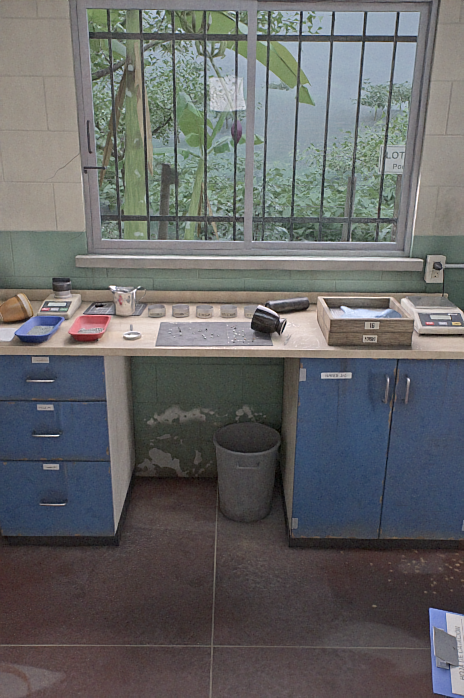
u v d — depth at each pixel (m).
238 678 1.987
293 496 2.436
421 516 2.468
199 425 2.993
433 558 2.539
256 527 2.714
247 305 2.717
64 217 2.651
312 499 2.441
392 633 2.168
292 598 2.317
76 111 2.508
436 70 2.455
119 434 2.585
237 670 2.015
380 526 2.484
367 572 2.455
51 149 2.556
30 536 2.571
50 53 2.434
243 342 2.257
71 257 2.710
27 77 2.463
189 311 2.568
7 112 2.508
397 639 2.143
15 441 2.351
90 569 2.454
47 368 2.249
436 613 1.410
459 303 2.783
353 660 2.058
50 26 2.402
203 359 2.875
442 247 2.696
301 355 2.211
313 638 2.142
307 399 2.292
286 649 2.097
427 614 2.253
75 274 2.736
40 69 2.454
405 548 2.592
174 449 3.038
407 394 2.245
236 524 2.733
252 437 2.868
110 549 2.568
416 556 2.549
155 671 2.009
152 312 2.533
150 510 2.824
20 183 2.603
